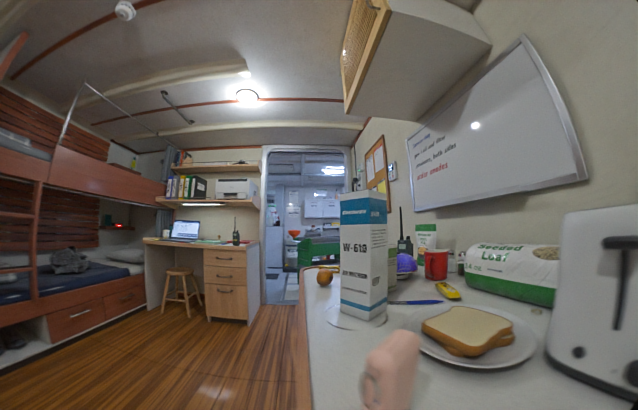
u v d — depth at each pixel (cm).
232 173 218.7
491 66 39.3
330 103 145.0
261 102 141.6
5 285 33.4
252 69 105.1
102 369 54.0
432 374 15.0
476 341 15.5
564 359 7.5
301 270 73.3
